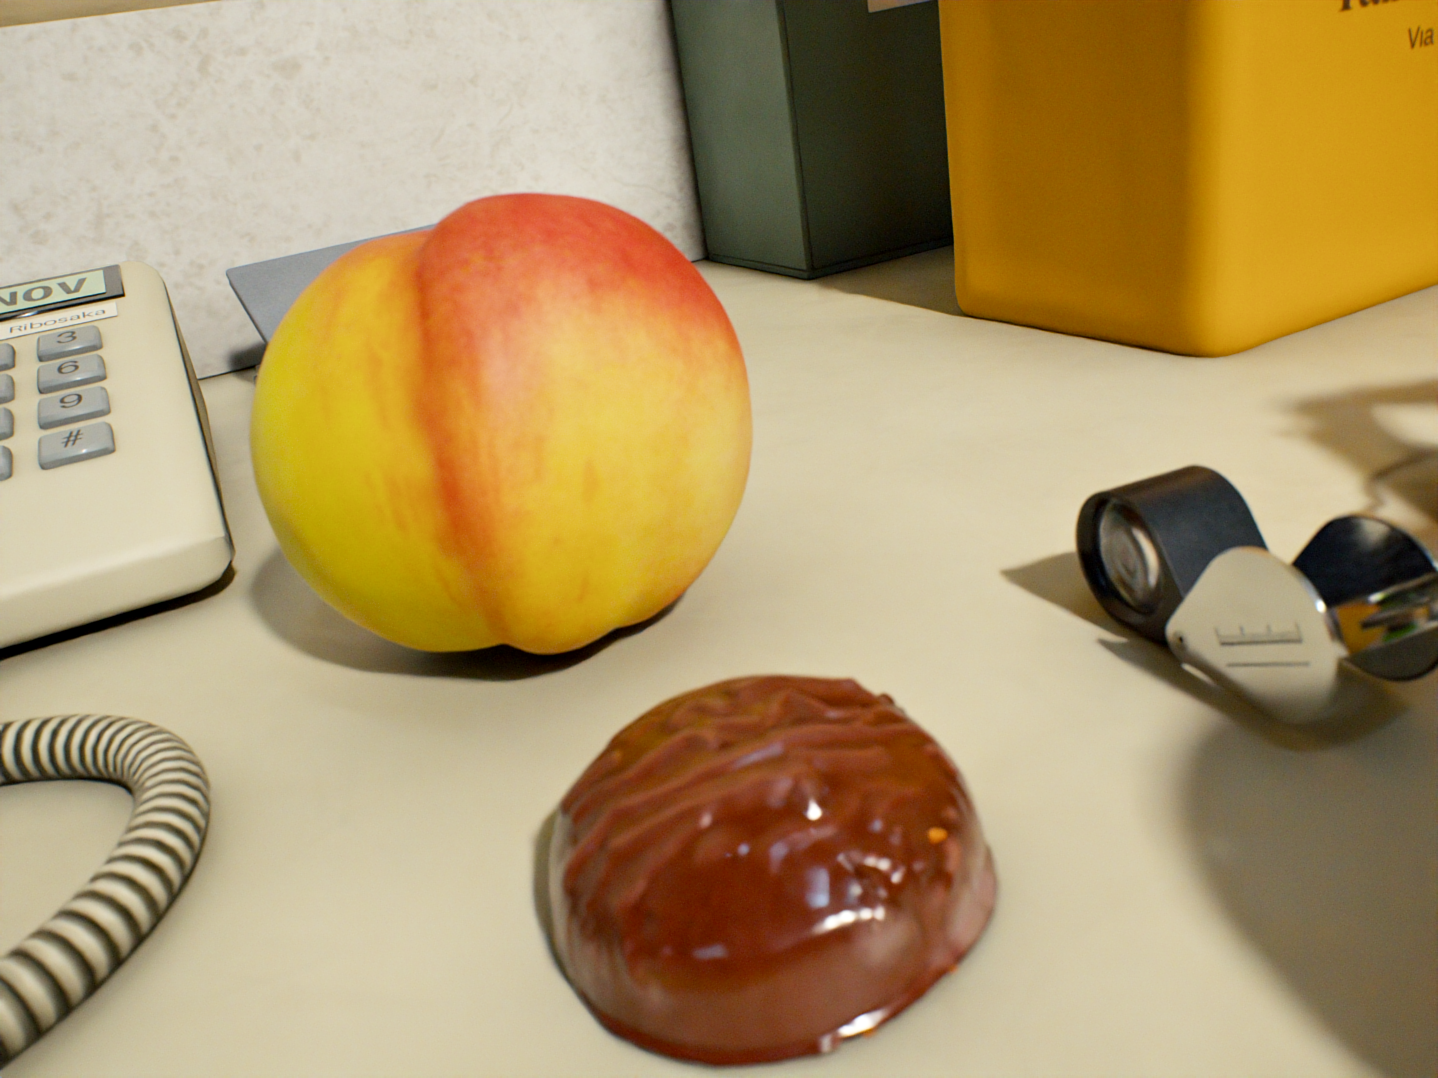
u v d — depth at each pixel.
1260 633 0.146
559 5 0.494
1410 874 0.121
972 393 0.297
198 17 0.435
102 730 0.176
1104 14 0.289
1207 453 0.236
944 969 0.115
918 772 0.123
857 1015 0.111
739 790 0.118
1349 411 0.245
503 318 0.155
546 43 0.496
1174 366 0.292
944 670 0.173
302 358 0.169
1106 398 0.277
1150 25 0.277
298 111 0.460
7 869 0.162
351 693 0.195
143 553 0.231
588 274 0.161
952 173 0.358
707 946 0.109
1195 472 0.171
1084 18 0.294
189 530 0.236
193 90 0.441
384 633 0.187
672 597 0.190
